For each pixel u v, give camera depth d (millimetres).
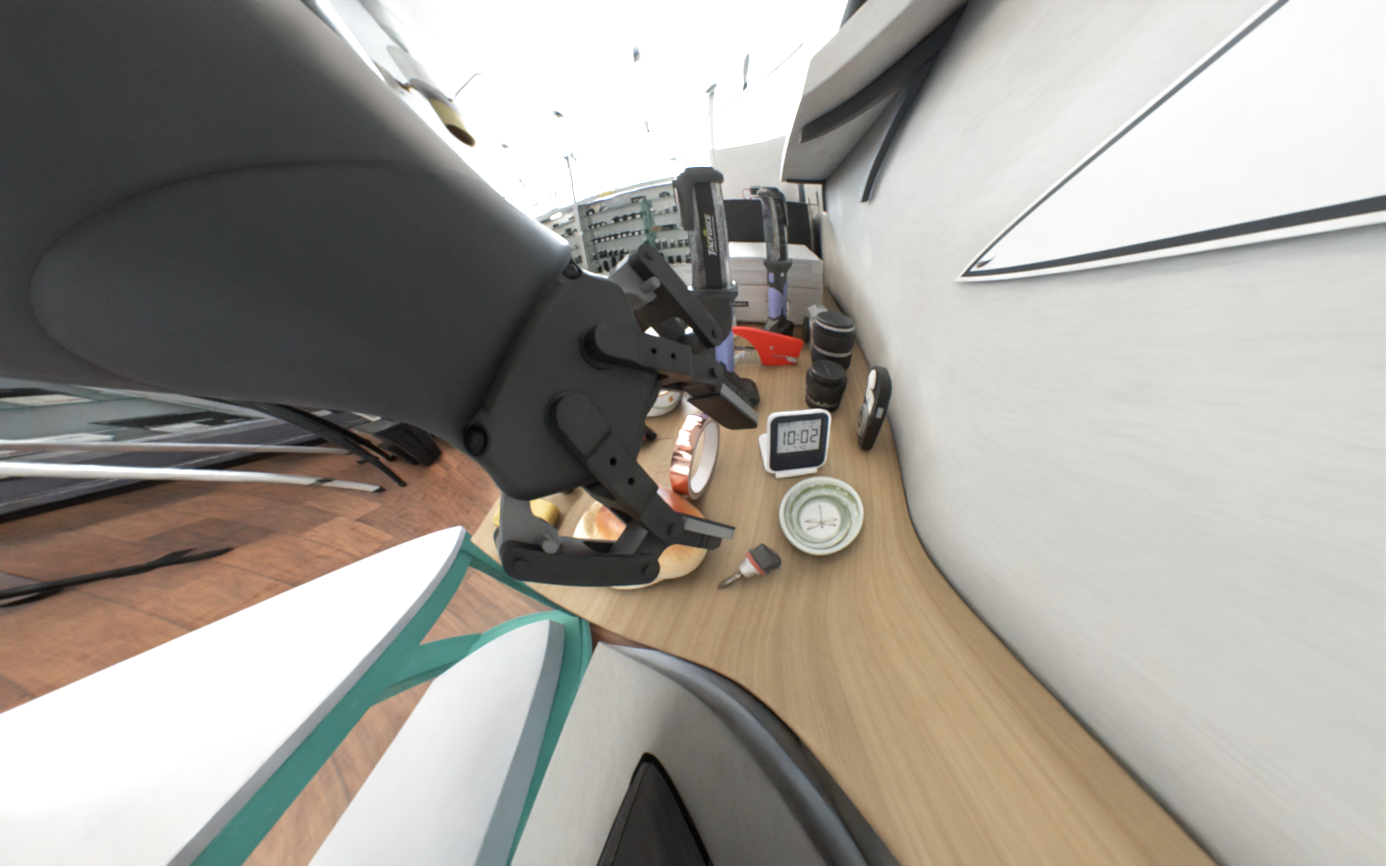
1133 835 132
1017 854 125
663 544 101
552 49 1656
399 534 1084
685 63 1787
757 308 662
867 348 496
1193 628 123
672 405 432
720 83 1974
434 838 423
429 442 1497
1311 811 122
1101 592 133
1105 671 138
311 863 454
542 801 252
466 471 1462
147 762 246
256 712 244
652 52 1698
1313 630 114
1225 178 128
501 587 832
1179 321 125
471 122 2119
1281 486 113
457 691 499
